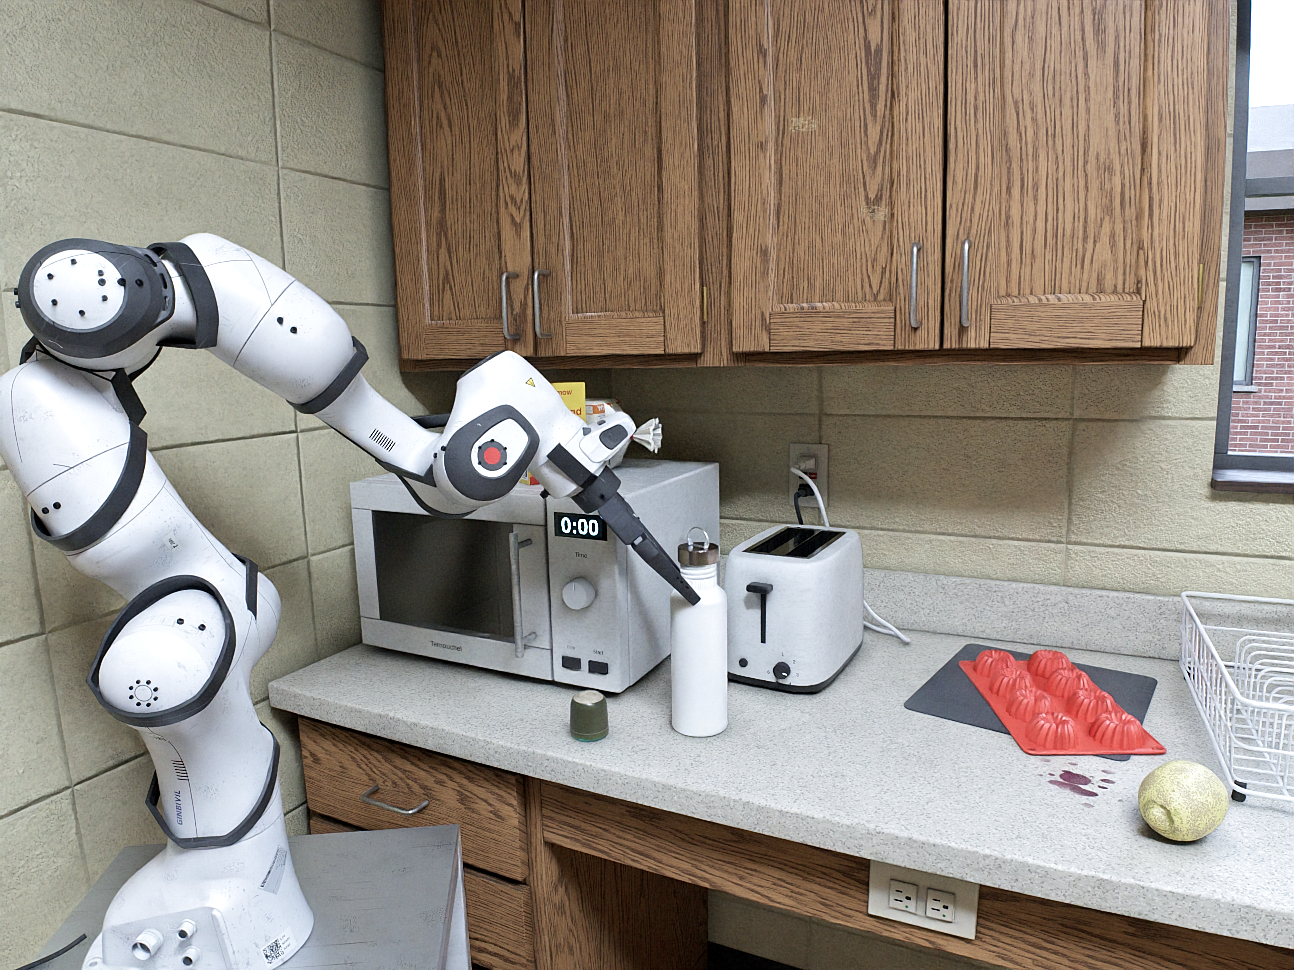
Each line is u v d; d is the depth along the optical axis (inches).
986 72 36.84
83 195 37.29
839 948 61.24
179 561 30.04
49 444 26.62
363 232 53.64
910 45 38.11
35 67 34.83
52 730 37.20
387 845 38.94
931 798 33.89
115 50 38.05
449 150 51.21
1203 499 46.27
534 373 36.02
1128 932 29.91
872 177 40.17
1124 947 30.05
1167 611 47.30
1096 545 49.26
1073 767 35.88
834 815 32.90
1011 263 37.96
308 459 50.60
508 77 48.14
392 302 56.46
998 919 32.13
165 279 27.78
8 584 35.27
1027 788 34.32
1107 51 34.79
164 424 41.82
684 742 39.60
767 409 57.46
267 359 30.27
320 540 51.78
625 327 47.19
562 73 46.72
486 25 48.66
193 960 29.20
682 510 50.39
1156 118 34.11
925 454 53.09
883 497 54.74
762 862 36.63
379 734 43.87
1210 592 46.78
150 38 39.58
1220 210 34.24
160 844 38.82
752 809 34.26
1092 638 49.41
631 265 46.78
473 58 49.41
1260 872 27.74
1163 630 47.54
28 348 27.58
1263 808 31.72
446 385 62.13
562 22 46.32
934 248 39.09
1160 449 46.92
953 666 47.90
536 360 51.23
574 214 47.93
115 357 27.81
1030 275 37.67
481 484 33.55
